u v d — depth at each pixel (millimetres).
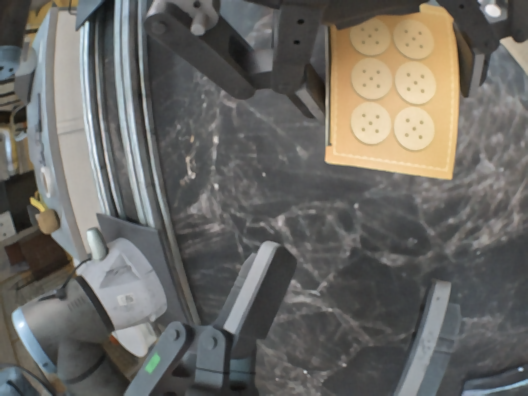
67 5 1914
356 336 223
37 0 1466
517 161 112
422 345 53
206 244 286
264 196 226
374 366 222
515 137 108
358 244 195
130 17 212
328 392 272
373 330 211
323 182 195
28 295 3845
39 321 178
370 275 197
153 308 294
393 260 183
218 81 99
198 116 236
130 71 230
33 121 681
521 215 117
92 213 753
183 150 260
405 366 52
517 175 114
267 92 194
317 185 198
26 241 3494
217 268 290
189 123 244
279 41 72
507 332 134
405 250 176
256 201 232
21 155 4739
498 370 140
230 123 221
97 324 234
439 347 53
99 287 255
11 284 4108
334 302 223
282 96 189
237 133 220
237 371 90
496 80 105
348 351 233
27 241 3516
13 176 2637
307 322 248
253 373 89
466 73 82
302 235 219
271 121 201
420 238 168
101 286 258
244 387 83
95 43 280
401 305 189
